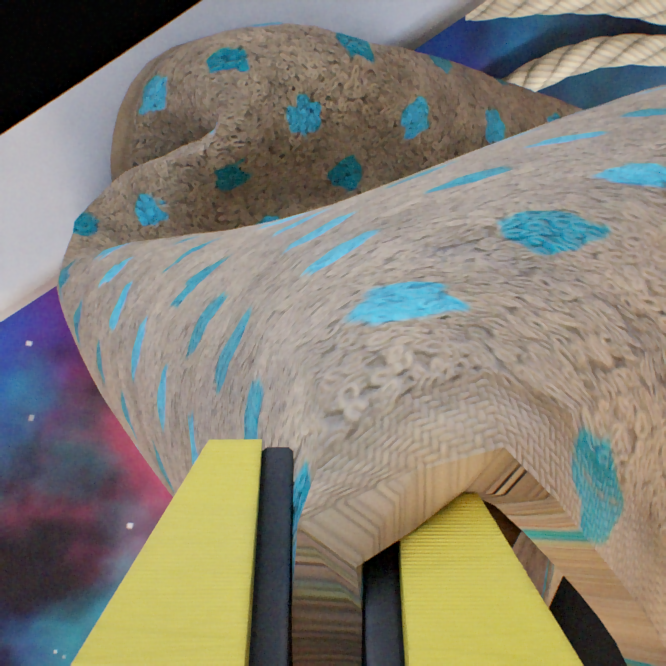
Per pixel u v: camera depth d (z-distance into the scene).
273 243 0.193
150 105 0.371
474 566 0.089
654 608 0.120
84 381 0.543
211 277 0.213
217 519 0.094
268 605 0.089
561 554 0.109
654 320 0.126
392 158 0.379
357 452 0.093
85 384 0.543
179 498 0.096
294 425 0.104
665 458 0.121
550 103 0.424
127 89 0.385
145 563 0.089
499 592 0.087
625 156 0.160
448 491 0.093
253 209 0.370
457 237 0.129
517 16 0.518
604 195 0.141
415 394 0.097
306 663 0.094
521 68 0.517
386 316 0.106
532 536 0.106
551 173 0.153
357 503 0.088
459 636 0.083
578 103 0.525
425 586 0.087
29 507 0.548
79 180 0.388
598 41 0.515
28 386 0.545
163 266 0.256
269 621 0.088
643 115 0.196
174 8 0.383
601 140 0.172
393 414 0.095
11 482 0.548
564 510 0.101
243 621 0.084
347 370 0.101
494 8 0.515
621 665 0.457
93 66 0.385
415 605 0.086
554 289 0.119
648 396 0.119
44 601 0.550
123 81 0.385
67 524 0.547
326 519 0.087
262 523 0.096
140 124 0.374
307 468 0.096
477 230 0.130
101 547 0.547
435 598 0.086
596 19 0.522
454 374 0.100
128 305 0.257
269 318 0.136
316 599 0.090
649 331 0.124
